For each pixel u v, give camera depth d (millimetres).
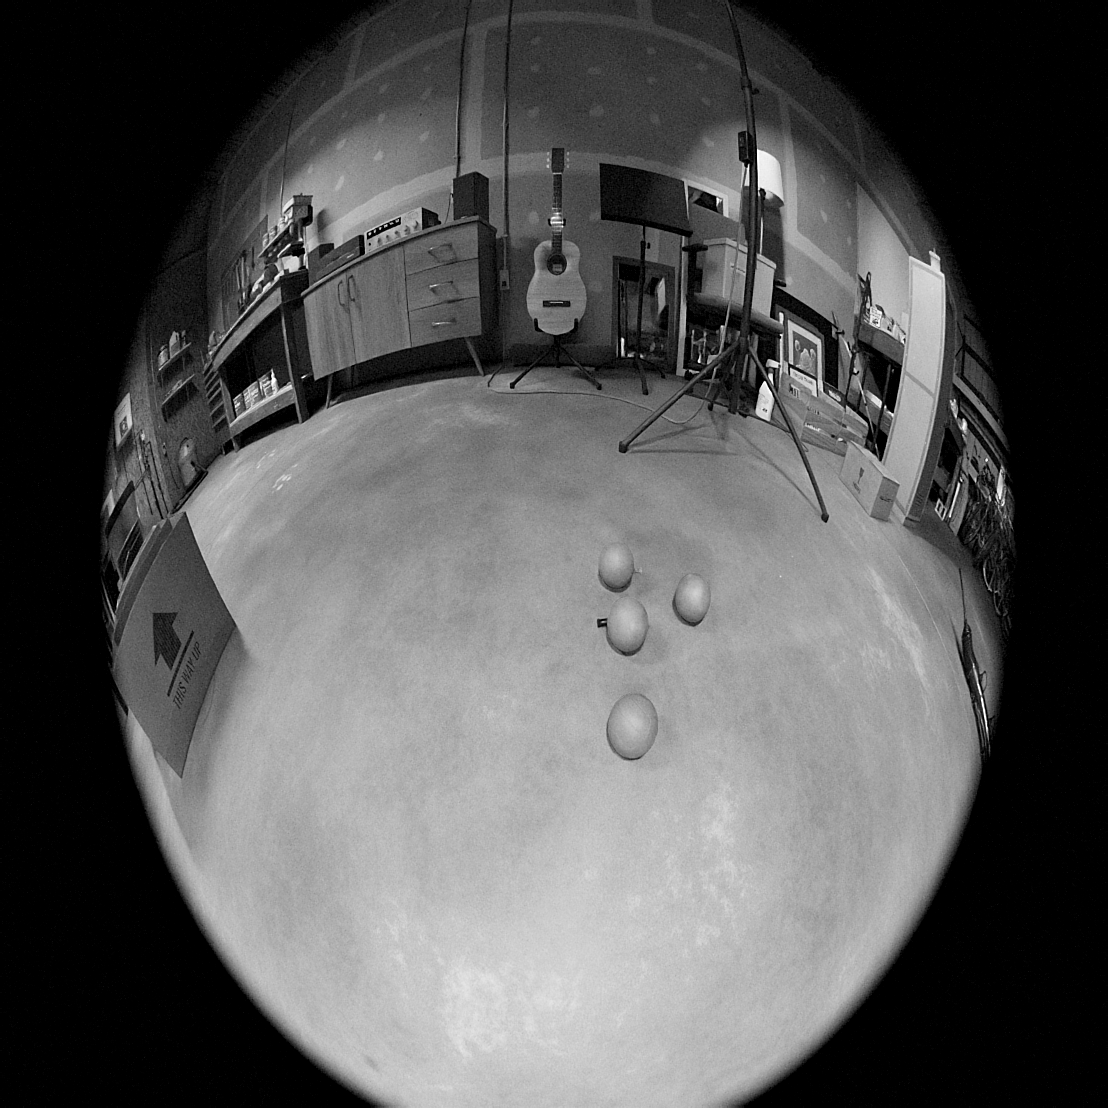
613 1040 104
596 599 510
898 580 501
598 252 1489
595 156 1131
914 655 317
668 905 211
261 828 176
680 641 449
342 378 1853
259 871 128
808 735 308
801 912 144
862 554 589
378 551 586
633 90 798
